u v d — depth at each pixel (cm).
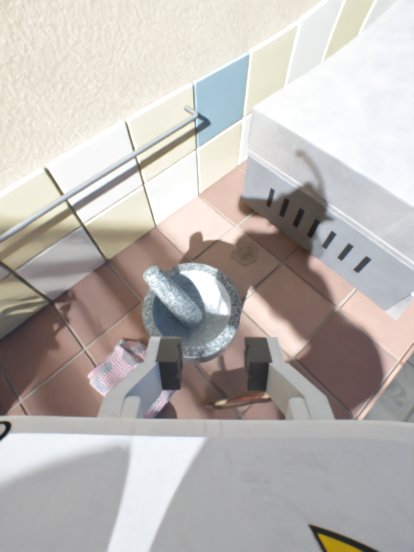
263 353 12.4
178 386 13.0
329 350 60.6
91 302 67.6
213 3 47.6
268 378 12.3
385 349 60.5
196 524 6.8
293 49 67.8
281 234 74.2
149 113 51.8
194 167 71.4
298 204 61.5
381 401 133.8
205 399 57.2
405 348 60.1
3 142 39.5
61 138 44.9
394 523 7.0
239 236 74.5
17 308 61.3
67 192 47.1
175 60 49.4
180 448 8.2
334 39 76.7
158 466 7.8
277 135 54.2
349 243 57.3
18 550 6.9
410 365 140.6
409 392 135.2
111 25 39.4
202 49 51.6
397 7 65.8
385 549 6.7
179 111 56.3
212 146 70.8
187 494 7.3
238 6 51.2
